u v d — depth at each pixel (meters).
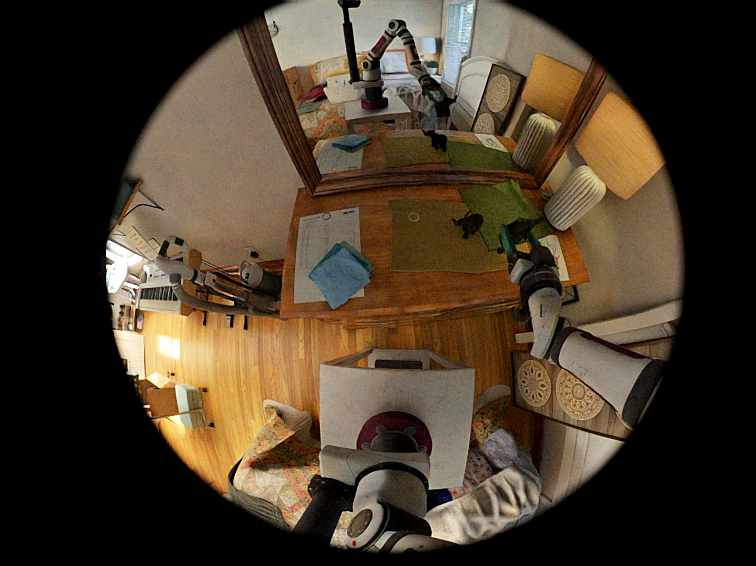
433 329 1.279
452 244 0.559
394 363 0.981
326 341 1.258
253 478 0.354
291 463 0.561
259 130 0.416
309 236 0.581
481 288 0.512
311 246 0.568
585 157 0.306
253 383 1.114
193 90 0.185
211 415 0.936
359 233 0.579
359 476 0.180
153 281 0.631
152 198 0.423
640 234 0.357
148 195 0.393
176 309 0.596
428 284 0.520
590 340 0.103
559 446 0.610
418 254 0.549
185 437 0.735
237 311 0.699
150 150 0.240
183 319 1.270
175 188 0.459
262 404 1.054
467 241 0.561
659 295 0.268
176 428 0.748
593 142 0.260
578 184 0.399
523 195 0.629
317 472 0.535
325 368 0.412
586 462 0.310
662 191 0.210
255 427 0.965
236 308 0.697
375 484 0.149
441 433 0.348
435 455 0.323
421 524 0.084
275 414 0.832
